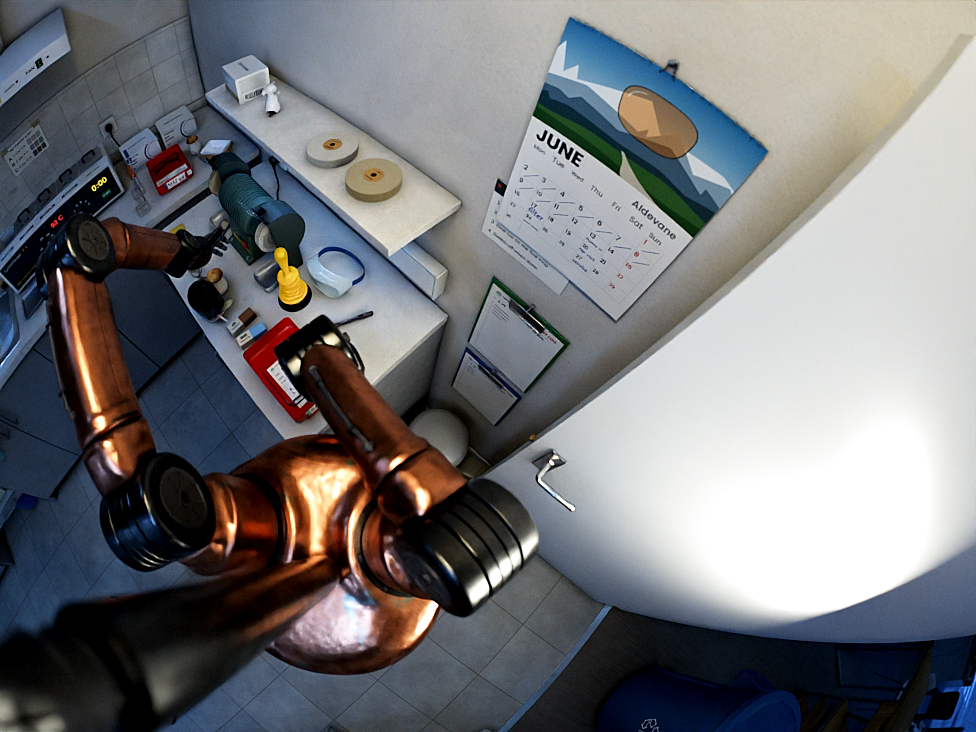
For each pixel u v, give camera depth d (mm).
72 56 565
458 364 1348
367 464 390
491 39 469
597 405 647
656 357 484
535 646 1610
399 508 365
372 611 449
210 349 1824
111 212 1040
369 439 399
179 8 831
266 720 1178
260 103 816
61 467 1201
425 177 793
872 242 204
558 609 1704
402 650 446
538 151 573
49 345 900
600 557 1192
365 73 676
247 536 388
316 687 1325
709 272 517
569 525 1171
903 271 191
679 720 1049
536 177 613
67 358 254
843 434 325
